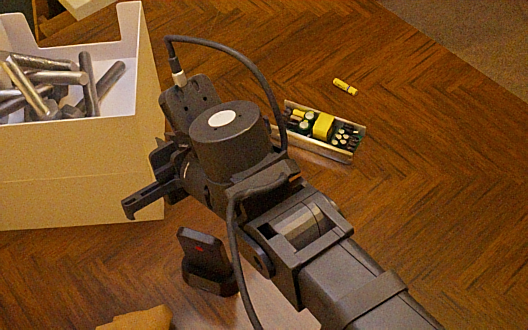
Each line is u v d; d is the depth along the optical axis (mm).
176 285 891
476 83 1119
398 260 897
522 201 948
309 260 495
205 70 1182
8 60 819
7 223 953
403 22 1238
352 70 1160
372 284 468
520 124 1050
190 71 1182
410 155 1023
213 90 637
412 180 990
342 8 1276
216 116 586
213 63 1193
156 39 1246
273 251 505
